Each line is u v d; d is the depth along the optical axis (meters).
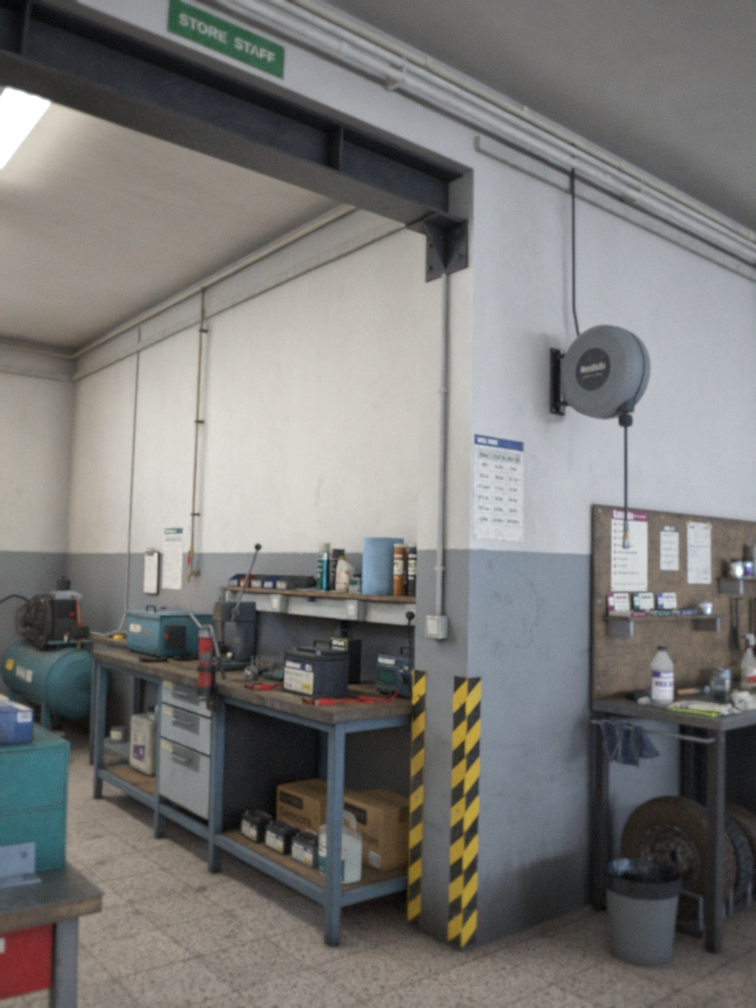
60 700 6.009
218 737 3.882
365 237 4.311
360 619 3.806
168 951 3.023
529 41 3.081
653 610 3.702
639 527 3.840
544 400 3.510
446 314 3.387
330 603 4.043
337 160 2.992
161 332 6.229
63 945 1.423
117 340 6.999
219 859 3.852
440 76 3.224
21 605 7.407
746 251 4.471
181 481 5.856
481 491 3.249
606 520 3.688
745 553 4.439
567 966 2.977
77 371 7.738
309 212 4.672
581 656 3.586
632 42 3.061
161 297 6.220
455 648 3.220
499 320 3.362
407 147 3.159
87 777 5.502
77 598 6.382
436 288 3.445
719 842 3.114
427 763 3.297
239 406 5.281
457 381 3.311
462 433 3.270
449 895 3.146
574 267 3.598
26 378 7.524
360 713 3.215
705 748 3.956
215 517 5.430
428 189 3.353
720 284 4.473
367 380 4.265
